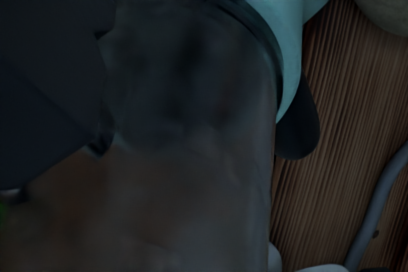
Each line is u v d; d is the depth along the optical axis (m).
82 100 0.060
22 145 0.059
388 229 0.563
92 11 0.066
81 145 0.059
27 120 0.058
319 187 0.519
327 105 0.495
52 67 0.059
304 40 0.470
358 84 0.499
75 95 0.059
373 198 0.537
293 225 0.522
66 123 0.058
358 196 0.537
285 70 0.110
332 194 0.526
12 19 0.058
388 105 0.516
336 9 0.469
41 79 0.057
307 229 0.529
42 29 0.060
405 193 0.556
